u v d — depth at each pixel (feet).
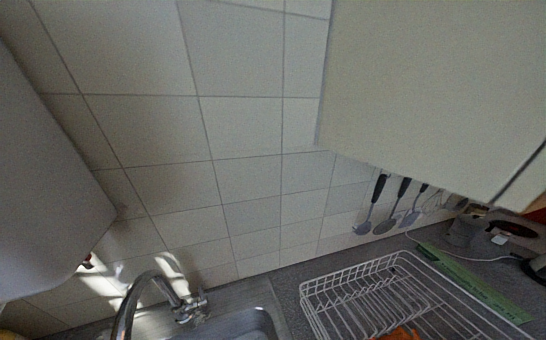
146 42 0.795
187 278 1.740
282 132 1.238
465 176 0.576
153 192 1.171
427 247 2.350
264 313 1.757
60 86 0.782
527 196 0.470
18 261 0.563
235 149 1.194
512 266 2.208
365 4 0.774
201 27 0.826
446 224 3.000
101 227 0.908
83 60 0.763
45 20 0.678
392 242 2.602
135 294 0.945
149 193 1.166
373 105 0.836
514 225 2.931
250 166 1.300
